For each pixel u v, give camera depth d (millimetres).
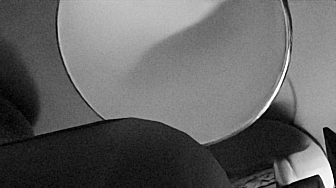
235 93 283
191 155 52
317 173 308
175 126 279
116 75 290
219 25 295
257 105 259
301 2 286
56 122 342
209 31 297
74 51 273
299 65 297
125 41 298
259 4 279
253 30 286
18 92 343
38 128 347
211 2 292
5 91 345
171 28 302
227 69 294
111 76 288
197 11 296
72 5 267
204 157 54
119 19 295
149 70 300
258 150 312
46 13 322
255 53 284
